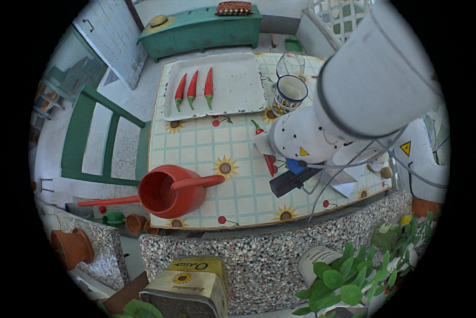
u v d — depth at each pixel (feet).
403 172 0.450
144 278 1.043
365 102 0.210
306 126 0.491
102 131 3.989
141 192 0.888
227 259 0.950
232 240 1.015
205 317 0.432
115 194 3.436
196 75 1.469
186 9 3.659
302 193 1.211
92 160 3.697
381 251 0.725
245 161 1.285
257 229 3.259
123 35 3.048
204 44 4.414
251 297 0.842
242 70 1.542
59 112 4.447
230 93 1.454
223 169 1.267
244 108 1.408
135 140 3.888
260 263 0.940
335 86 0.264
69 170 0.878
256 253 0.964
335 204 1.176
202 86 1.482
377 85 0.170
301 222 3.221
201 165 1.274
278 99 1.124
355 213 1.036
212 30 3.861
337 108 0.280
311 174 0.875
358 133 0.267
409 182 0.385
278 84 1.112
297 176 0.835
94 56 3.746
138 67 4.436
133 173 3.626
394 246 0.580
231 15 3.443
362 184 1.218
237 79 1.505
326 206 1.174
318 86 0.305
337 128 0.314
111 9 1.926
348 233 0.976
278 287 0.868
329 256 0.708
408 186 0.394
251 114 1.402
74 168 0.988
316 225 1.048
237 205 1.189
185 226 1.135
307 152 0.518
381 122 0.208
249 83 1.490
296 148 0.558
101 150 3.799
